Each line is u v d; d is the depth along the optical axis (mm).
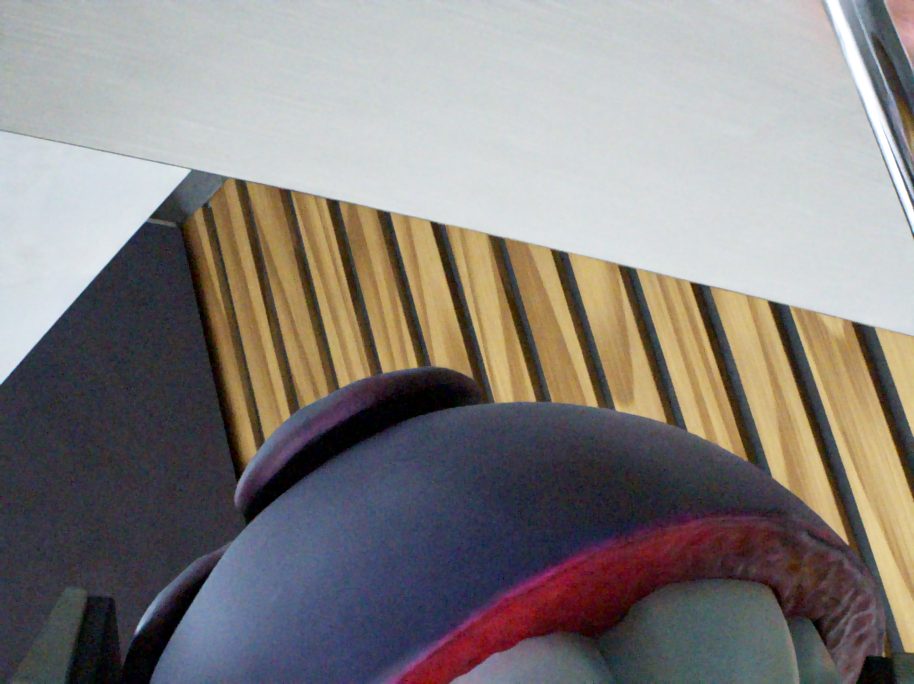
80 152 584
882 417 1262
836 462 1305
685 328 1395
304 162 417
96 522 1659
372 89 396
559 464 118
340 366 1704
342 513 120
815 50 421
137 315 1784
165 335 1798
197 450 1769
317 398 1729
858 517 1291
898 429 1266
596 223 477
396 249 1664
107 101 377
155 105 382
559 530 114
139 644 141
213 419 1797
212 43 367
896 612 1254
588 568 114
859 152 472
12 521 1600
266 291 1804
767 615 126
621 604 120
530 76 406
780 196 485
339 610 115
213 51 369
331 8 365
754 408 1346
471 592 112
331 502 122
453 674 115
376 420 138
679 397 1400
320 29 371
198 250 1880
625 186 462
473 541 114
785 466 1325
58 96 370
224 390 1841
